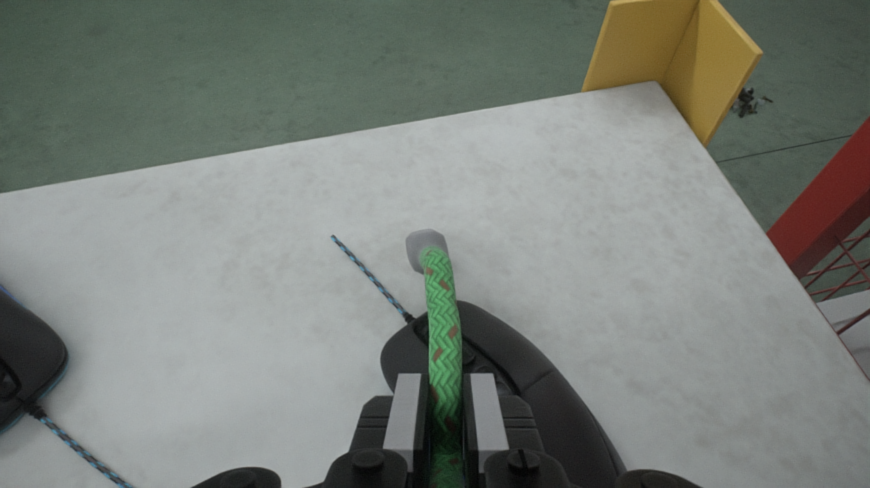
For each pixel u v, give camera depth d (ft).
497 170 0.731
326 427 0.549
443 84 5.243
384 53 5.467
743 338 0.608
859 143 1.114
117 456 0.531
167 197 0.698
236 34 5.585
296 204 0.695
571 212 0.696
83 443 0.537
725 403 0.569
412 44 5.547
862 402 0.572
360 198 0.702
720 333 0.611
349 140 0.755
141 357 0.585
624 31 0.749
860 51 5.611
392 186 0.713
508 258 0.658
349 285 0.635
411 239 0.567
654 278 0.647
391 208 0.694
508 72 5.349
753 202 4.553
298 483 0.521
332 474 0.289
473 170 0.730
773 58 5.529
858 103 5.203
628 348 0.600
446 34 5.640
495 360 0.510
